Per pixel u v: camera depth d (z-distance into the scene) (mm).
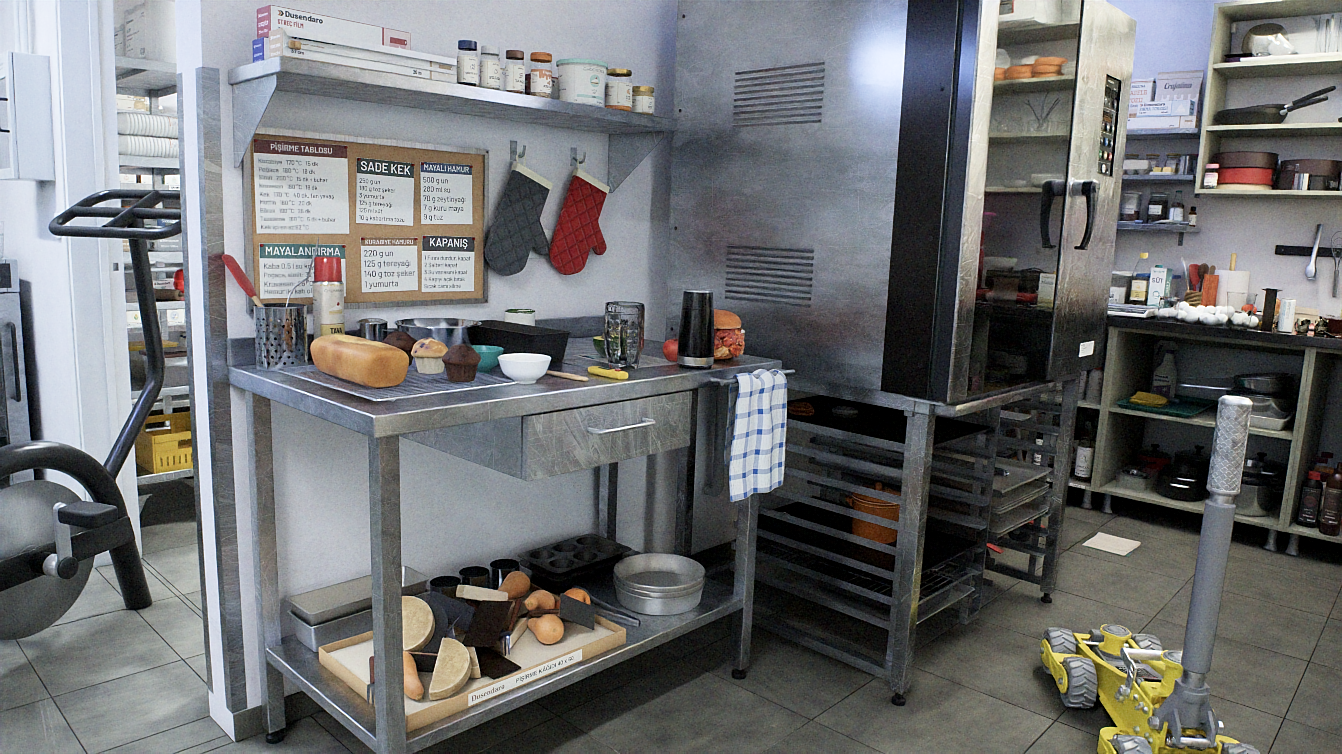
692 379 2048
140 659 2371
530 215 2385
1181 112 3983
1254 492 3635
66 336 2938
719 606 2315
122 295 2922
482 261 2336
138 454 3506
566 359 2170
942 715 2266
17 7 2889
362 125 2049
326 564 2135
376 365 1582
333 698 1787
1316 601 3065
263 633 1970
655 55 2695
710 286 2609
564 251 2487
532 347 2062
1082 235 2582
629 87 2328
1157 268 4013
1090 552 3513
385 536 1552
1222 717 2278
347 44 1754
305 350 1888
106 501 2532
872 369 2250
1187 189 4217
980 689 2405
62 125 2745
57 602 2422
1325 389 3816
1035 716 2270
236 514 1958
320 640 1968
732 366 2160
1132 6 4299
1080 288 2627
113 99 2818
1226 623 2867
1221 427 1824
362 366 1573
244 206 1871
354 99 2007
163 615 2642
